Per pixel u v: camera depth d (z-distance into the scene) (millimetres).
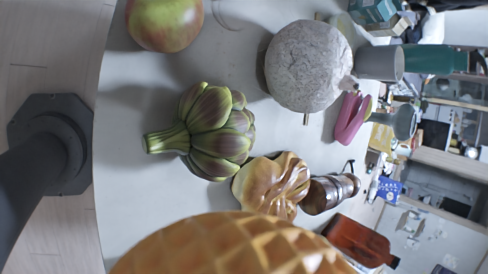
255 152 291
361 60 369
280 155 308
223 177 171
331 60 181
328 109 368
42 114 506
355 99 369
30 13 428
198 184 252
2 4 328
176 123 166
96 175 179
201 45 212
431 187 3689
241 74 250
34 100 508
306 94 198
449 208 3216
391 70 321
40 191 333
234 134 152
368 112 349
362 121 358
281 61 199
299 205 356
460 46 2061
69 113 604
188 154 172
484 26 1355
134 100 187
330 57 181
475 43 1789
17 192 235
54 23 506
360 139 478
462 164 2246
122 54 169
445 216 2358
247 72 254
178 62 203
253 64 256
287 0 260
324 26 187
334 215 499
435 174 3646
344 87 211
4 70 422
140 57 180
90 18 588
